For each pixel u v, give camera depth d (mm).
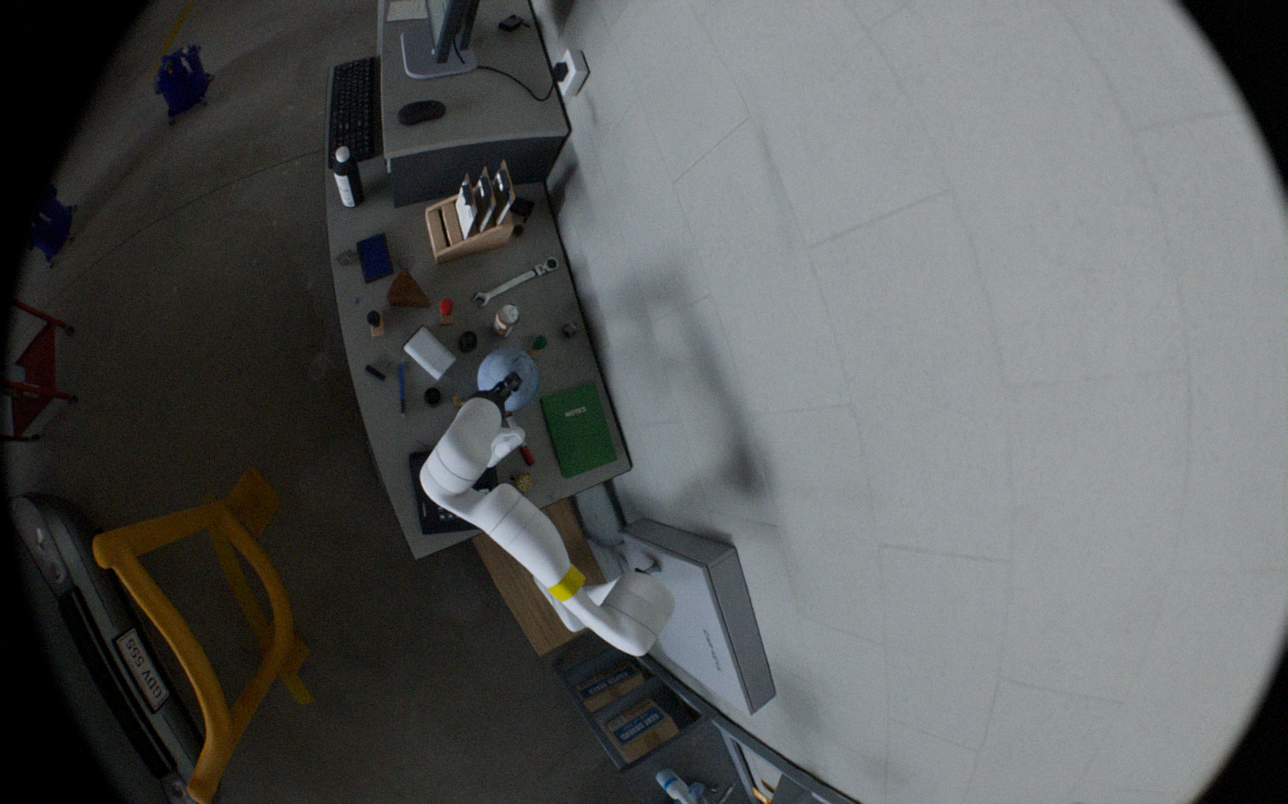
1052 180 201
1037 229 233
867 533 523
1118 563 219
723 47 416
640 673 1745
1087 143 156
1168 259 131
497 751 1607
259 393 1209
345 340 753
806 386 544
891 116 302
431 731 1455
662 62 513
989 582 366
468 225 796
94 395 583
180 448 951
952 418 374
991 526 356
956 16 186
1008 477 329
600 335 1027
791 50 347
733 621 811
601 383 1080
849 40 287
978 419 347
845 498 542
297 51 1074
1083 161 168
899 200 341
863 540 532
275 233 1217
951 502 398
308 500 1317
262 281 1200
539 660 1795
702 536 927
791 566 689
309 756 1066
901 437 439
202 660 403
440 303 860
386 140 592
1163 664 147
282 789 897
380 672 1386
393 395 814
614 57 595
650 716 1388
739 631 819
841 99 336
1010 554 339
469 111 681
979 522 369
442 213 833
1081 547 259
